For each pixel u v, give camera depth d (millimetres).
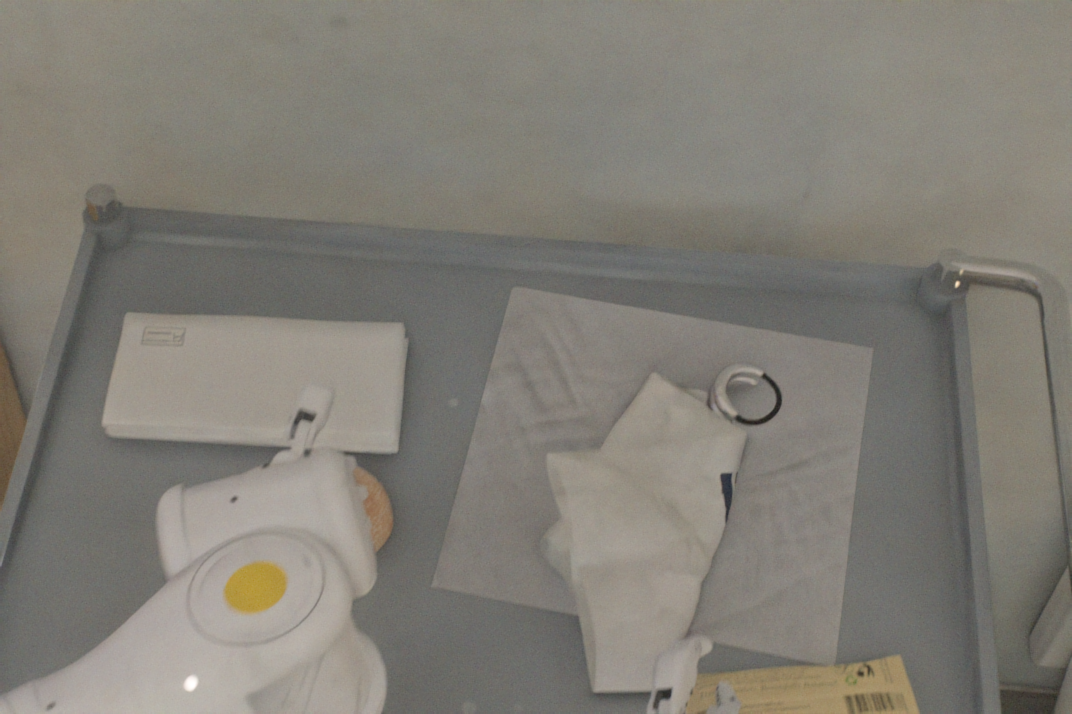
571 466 1307
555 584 1307
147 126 1522
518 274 1481
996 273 1408
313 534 867
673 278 1476
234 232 1495
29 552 1328
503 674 1265
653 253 1464
